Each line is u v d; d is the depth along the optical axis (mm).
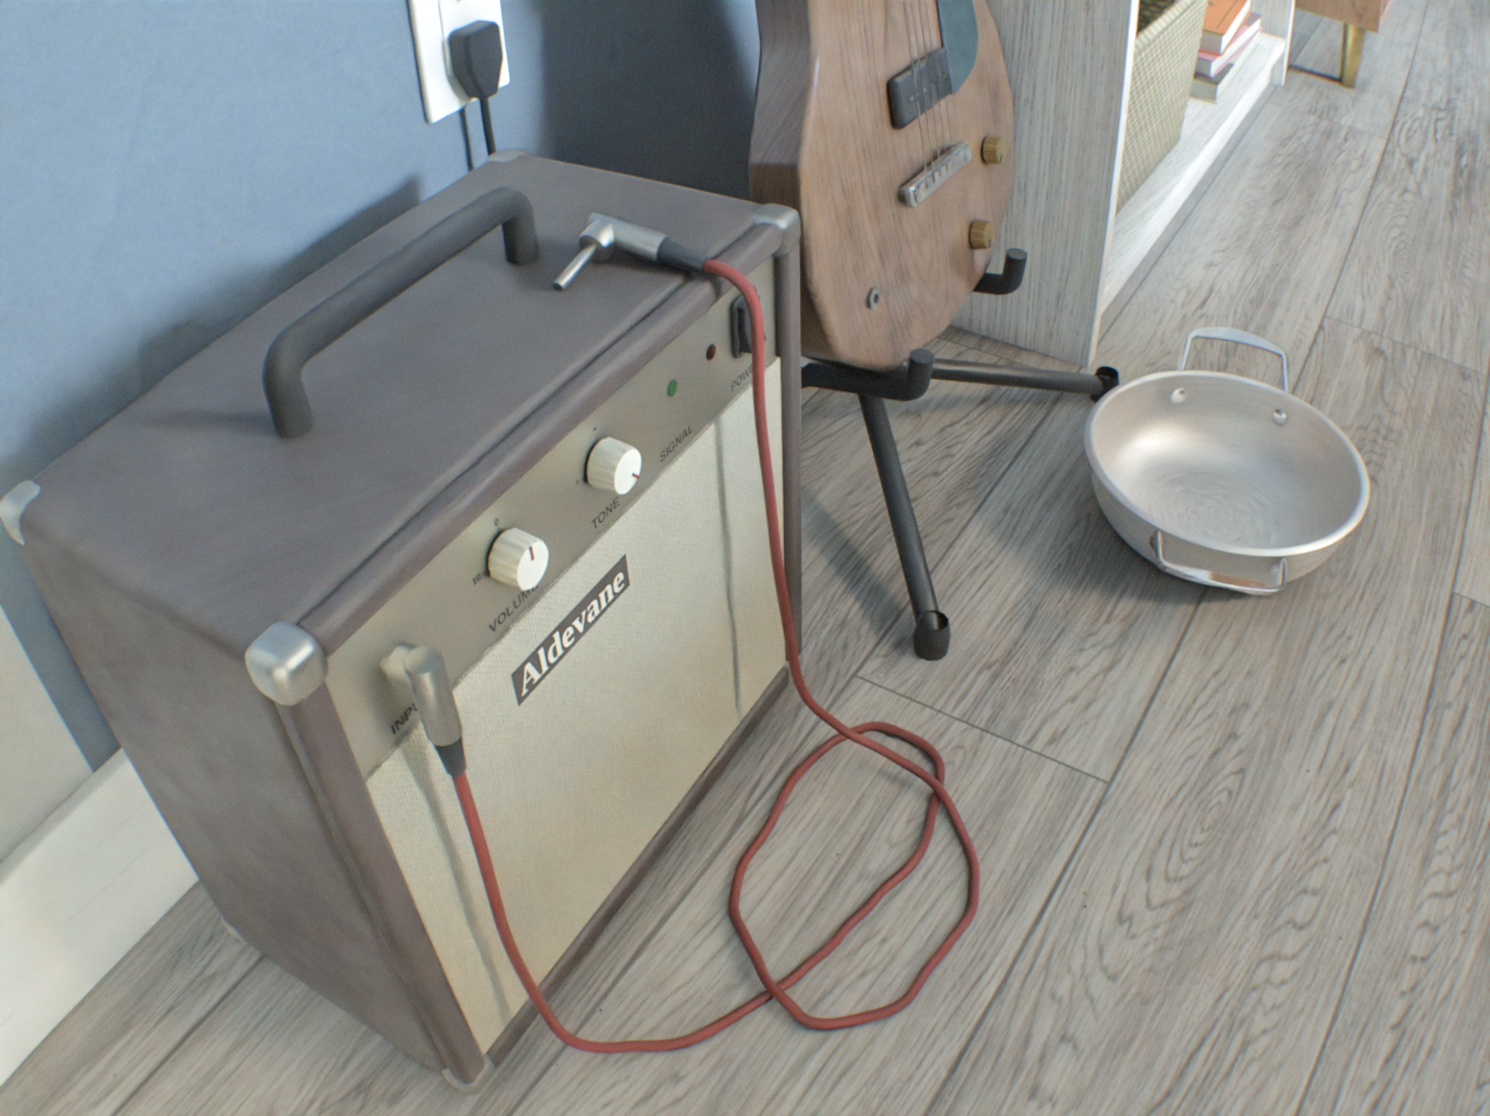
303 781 438
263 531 438
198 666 425
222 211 591
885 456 901
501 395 493
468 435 475
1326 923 667
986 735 787
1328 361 1088
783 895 708
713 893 710
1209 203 1325
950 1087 614
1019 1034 634
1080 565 899
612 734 618
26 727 585
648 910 703
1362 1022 616
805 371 872
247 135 586
